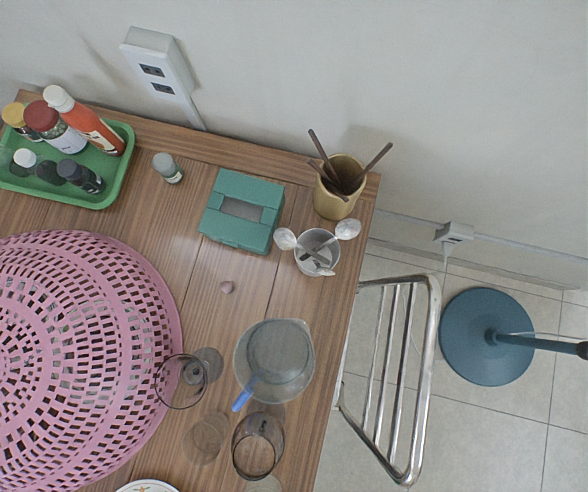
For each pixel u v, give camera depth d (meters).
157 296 0.698
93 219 0.726
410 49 0.431
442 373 1.392
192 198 0.735
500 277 1.462
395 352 1.405
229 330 0.687
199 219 0.727
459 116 0.533
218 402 0.663
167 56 0.507
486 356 1.359
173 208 0.731
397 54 0.444
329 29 0.432
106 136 0.676
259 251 0.658
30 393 0.508
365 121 0.608
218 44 0.508
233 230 0.647
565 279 1.291
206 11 0.452
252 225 0.649
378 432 0.690
